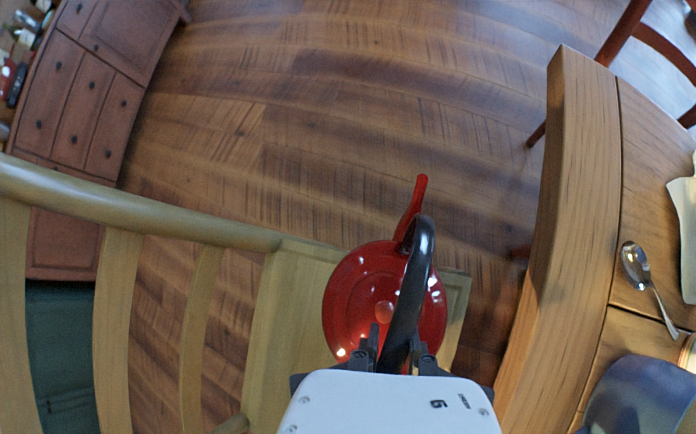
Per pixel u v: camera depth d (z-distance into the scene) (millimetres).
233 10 1287
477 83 933
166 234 270
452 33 981
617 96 151
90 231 1054
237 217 1074
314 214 1002
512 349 171
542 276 158
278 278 509
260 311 507
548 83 194
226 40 1253
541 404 139
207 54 1274
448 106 947
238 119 1143
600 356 131
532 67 889
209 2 1370
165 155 1238
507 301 816
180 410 324
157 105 1326
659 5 686
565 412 132
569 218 152
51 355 756
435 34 996
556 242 153
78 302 993
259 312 508
